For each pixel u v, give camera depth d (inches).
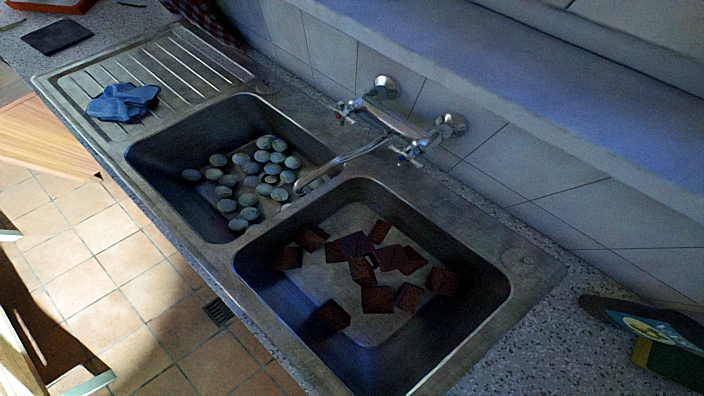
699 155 9.29
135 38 26.97
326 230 26.00
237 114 25.77
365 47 14.95
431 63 11.65
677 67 10.09
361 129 21.76
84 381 42.62
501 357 14.86
